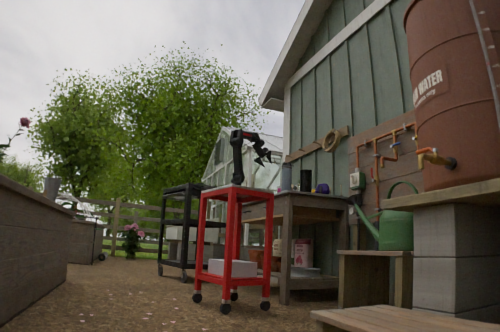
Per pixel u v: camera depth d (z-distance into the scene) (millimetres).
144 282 2963
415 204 1143
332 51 3185
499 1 995
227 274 1903
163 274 3855
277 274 2625
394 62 2289
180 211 6960
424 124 1184
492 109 931
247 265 2074
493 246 1103
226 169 6376
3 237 1068
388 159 1940
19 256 1268
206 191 2289
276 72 3922
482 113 951
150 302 2023
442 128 1076
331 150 2827
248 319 1755
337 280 2443
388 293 1874
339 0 3135
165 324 1503
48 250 1811
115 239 6327
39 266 1611
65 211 2150
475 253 1049
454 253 1007
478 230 1078
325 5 3318
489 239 1098
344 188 2756
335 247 2756
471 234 1056
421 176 1804
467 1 1038
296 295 2765
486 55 967
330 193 2791
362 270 1832
